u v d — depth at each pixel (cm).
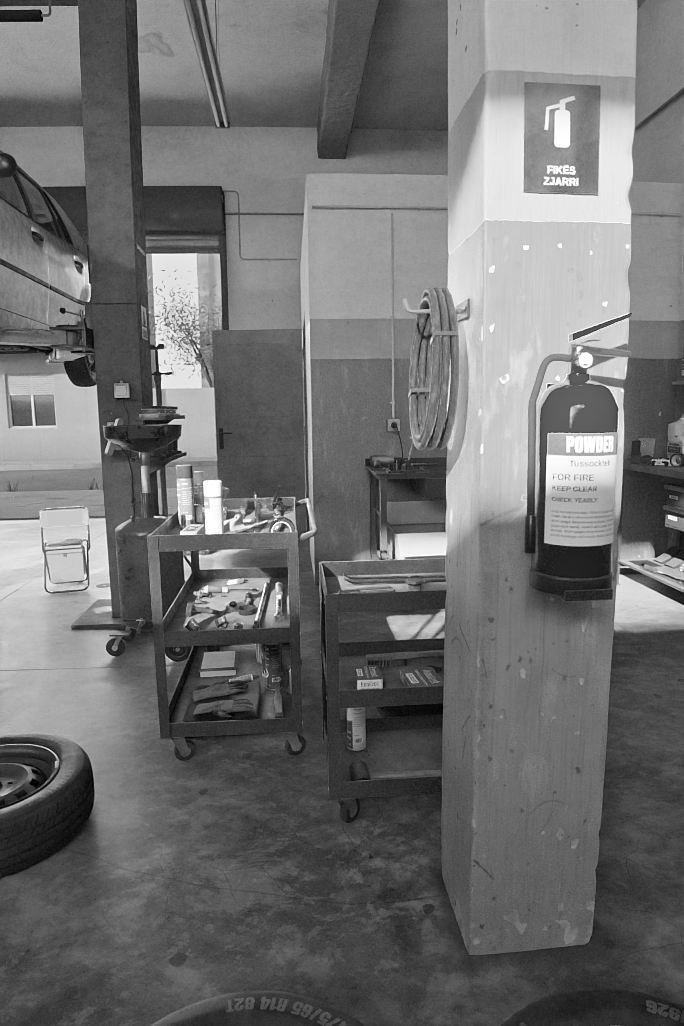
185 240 707.2
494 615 132.9
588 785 140.7
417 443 142.2
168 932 152.8
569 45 117.4
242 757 233.7
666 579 397.0
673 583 387.6
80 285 485.0
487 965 142.2
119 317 365.1
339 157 712.4
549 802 140.5
